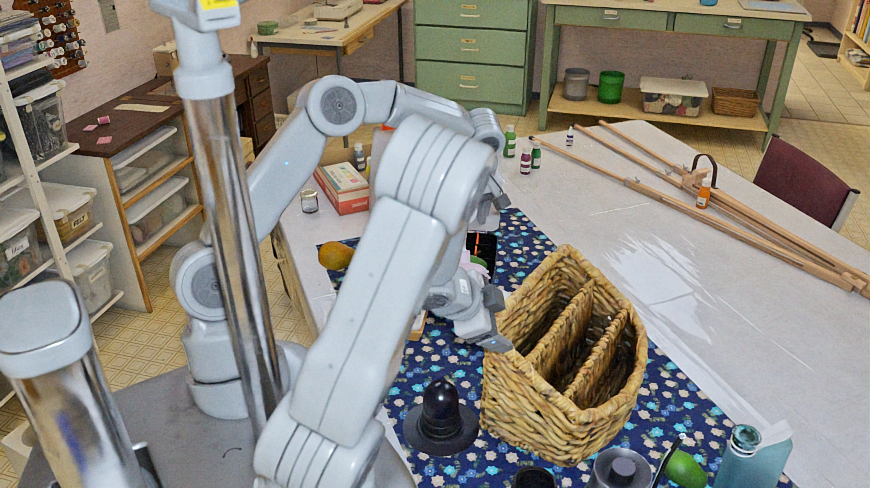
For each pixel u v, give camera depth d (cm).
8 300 67.9
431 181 58.7
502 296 98.4
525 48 453.8
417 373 142.2
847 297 164.9
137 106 282.7
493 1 442.2
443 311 91.9
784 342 150.2
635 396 123.9
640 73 482.5
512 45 454.2
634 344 137.2
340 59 391.2
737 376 140.7
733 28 390.4
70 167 250.1
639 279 172.5
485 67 467.0
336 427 64.3
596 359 124.2
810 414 130.8
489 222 198.2
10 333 63.2
